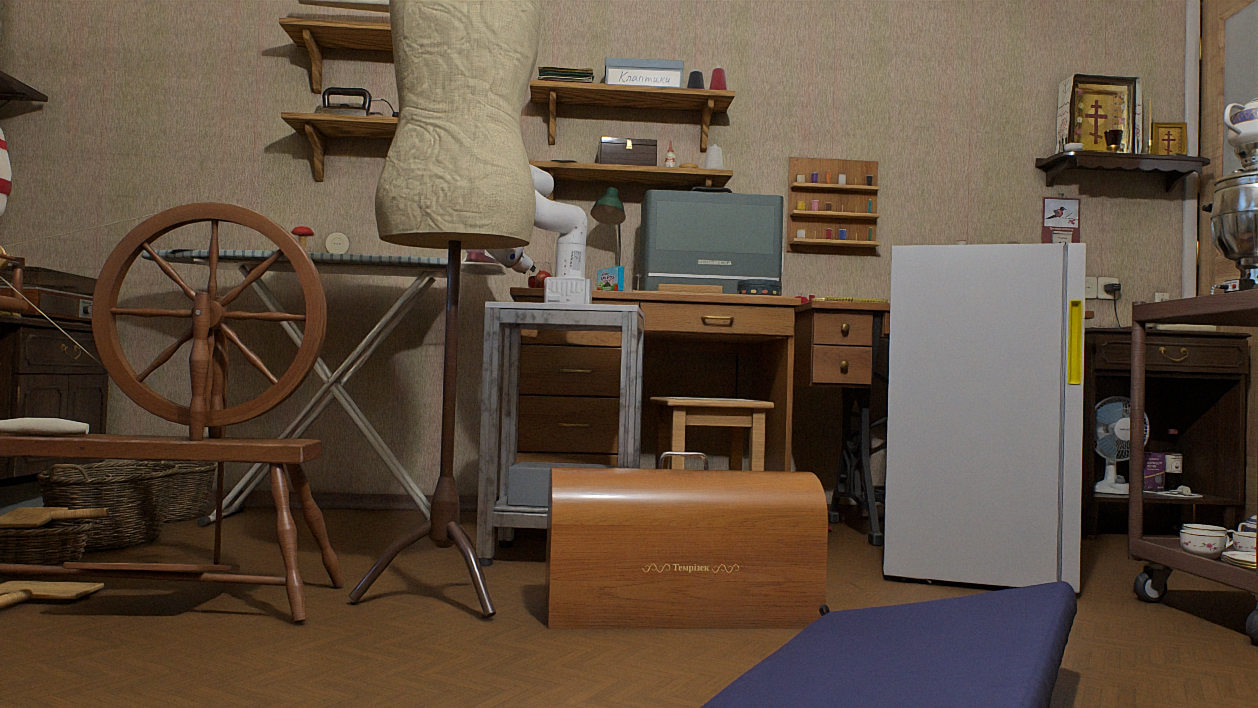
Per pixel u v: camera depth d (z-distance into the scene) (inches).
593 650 64.77
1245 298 72.72
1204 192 137.04
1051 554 86.41
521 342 107.99
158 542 99.45
